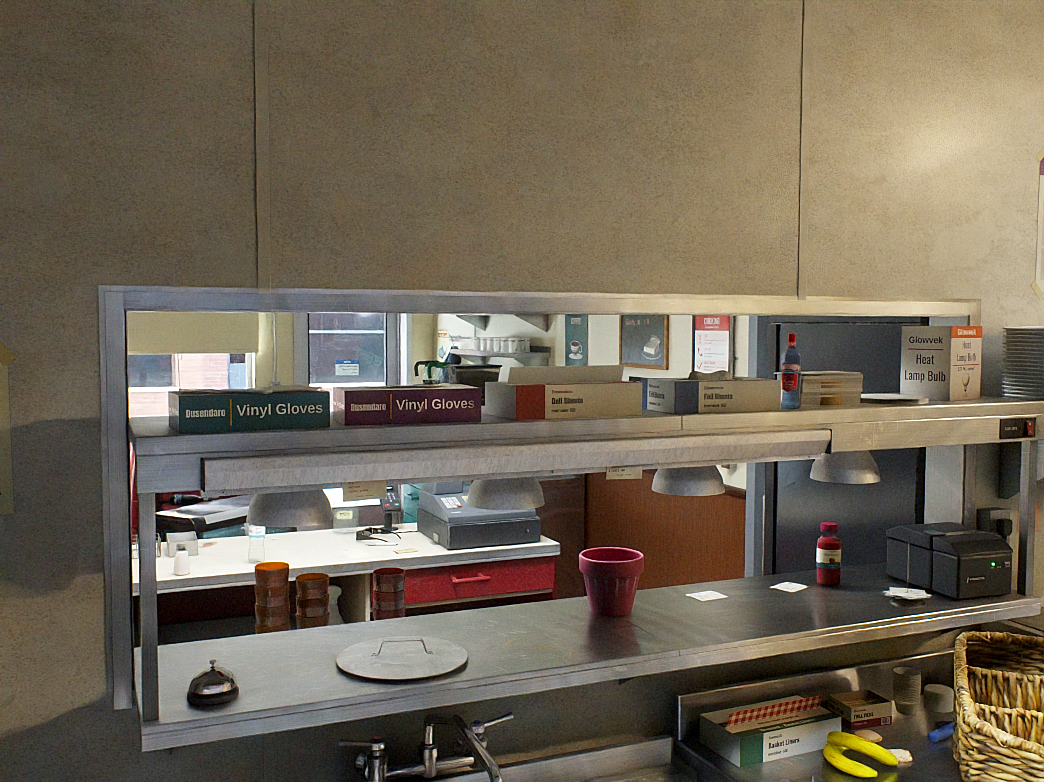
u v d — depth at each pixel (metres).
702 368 4.912
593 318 5.971
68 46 1.718
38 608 1.748
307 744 1.946
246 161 1.843
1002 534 2.554
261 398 1.668
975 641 2.149
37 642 1.750
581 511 6.080
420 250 1.981
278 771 1.927
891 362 2.814
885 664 2.447
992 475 2.614
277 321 8.175
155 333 7.759
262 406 1.669
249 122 1.841
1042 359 2.423
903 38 2.421
